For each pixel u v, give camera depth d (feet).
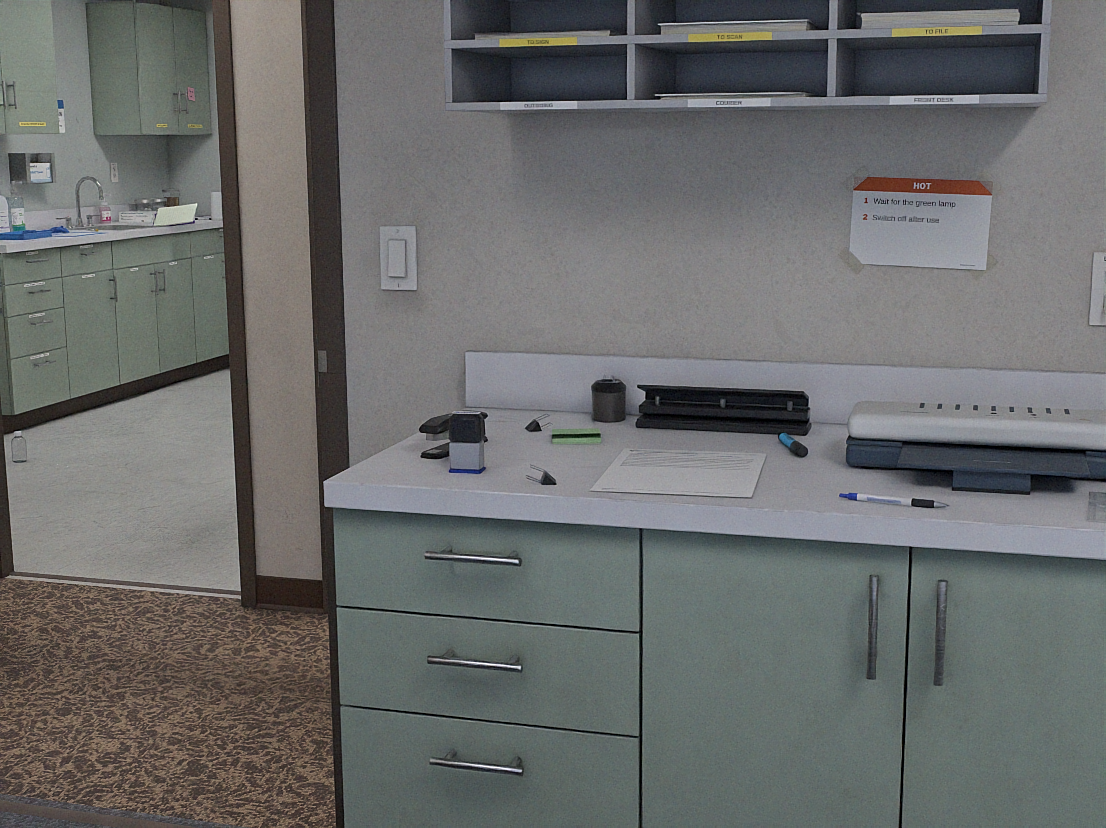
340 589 6.899
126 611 14.396
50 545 16.775
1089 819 6.103
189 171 30.474
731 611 6.379
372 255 8.650
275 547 14.329
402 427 8.794
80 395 24.649
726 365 8.083
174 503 18.679
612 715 6.624
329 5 8.407
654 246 8.167
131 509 18.391
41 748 11.156
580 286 8.328
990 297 7.713
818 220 7.891
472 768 6.709
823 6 7.665
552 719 6.711
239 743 11.221
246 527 14.335
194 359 28.165
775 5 7.732
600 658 6.591
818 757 6.386
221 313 29.083
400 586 6.808
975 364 7.795
